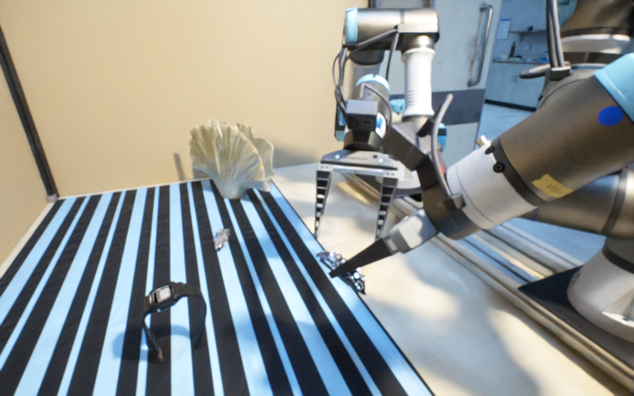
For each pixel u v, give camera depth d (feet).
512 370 1.419
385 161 1.601
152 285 1.923
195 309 1.748
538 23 22.132
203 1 2.906
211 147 2.868
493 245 2.296
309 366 1.437
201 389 1.343
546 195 0.792
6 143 2.425
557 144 0.728
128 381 1.376
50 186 2.944
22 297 1.836
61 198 3.022
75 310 1.745
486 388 1.346
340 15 3.383
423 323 1.659
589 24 1.247
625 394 1.321
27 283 1.943
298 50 3.359
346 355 1.487
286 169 3.699
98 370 1.423
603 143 0.682
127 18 2.755
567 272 1.779
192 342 1.555
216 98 3.241
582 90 0.715
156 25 2.845
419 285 1.920
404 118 2.111
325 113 3.721
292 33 3.277
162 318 1.692
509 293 1.788
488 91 24.243
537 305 1.645
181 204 2.894
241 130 2.849
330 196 3.042
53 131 2.855
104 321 1.675
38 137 2.813
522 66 21.614
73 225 2.565
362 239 2.372
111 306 1.770
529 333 1.600
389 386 1.352
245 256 2.183
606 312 1.411
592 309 1.449
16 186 2.464
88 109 2.889
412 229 0.941
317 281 1.951
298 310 1.739
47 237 2.406
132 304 1.783
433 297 1.829
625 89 0.648
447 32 6.360
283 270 2.047
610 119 0.664
